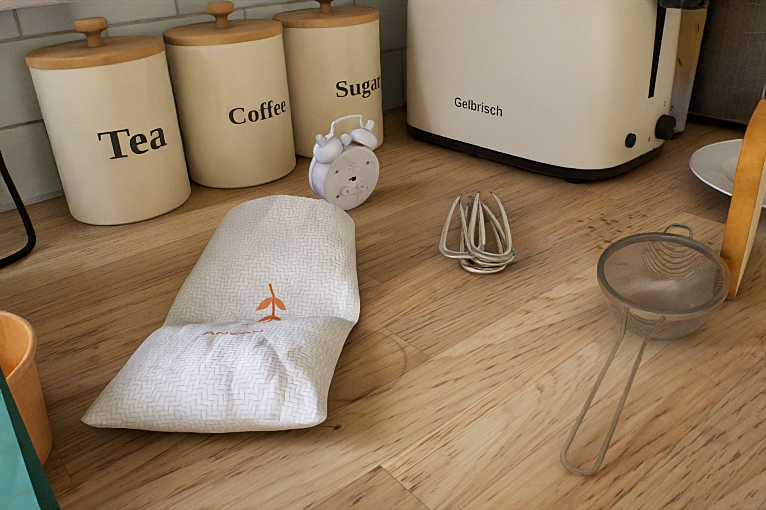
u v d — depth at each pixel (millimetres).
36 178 590
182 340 333
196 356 313
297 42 614
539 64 547
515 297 406
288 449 295
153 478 282
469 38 595
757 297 392
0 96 547
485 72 594
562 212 520
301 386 291
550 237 480
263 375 295
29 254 493
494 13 564
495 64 582
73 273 461
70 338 385
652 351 349
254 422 288
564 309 391
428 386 331
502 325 378
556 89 544
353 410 317
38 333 391
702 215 504
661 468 274
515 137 592
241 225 430
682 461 277
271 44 564
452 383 332
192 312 396
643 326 370
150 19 608
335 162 509
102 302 422
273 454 292
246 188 600
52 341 383
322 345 326
